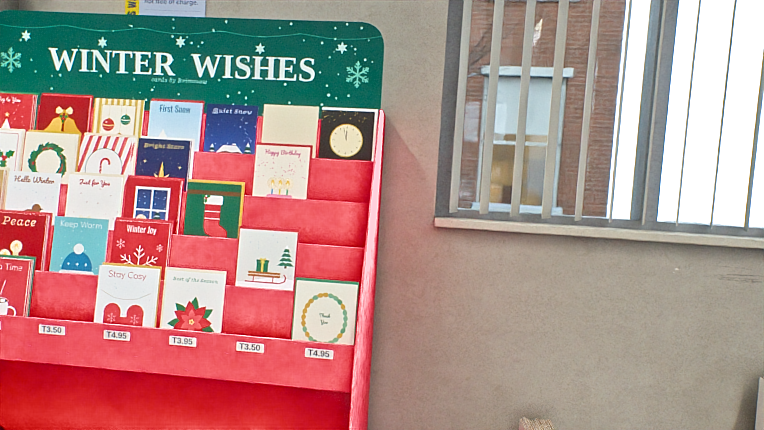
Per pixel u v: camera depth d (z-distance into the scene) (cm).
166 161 107.3
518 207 121.2
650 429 115.6
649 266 113.6
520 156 119.2
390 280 120.0
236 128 109.5
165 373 94.6
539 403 117.9
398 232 119.1
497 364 118.4
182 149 107.1
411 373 120.7
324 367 91.3
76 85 114.9
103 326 95.3
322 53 108.6
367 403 118.0
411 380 120.8
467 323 118.6
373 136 107.5
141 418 107.0
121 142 108.7
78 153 110.4
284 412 103.6
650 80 118.6
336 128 108.1
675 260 113.0
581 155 115.2
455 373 119.6
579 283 115.4
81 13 113.8
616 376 115.7
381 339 121.0
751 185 112.4
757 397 112.8
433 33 115.7
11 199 107.0
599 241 114.4
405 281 119.6
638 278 114.0
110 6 123.4
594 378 116.3
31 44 115.4
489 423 119.4
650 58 119.4
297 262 99.0
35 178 106.7
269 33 109.6
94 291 99.5
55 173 106.3
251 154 108.7
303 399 103.0
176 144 107.3
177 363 94.2
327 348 91.0
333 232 101.9
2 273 100.0
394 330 120.6
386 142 118.2
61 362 96.6
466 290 118.2
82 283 99.6
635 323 114.6
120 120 112.4
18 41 115.7
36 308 100.9
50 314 100.7
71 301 100.1
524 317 117.1
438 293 118.9
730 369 113.1
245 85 110.8
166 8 121.8
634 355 115.0
